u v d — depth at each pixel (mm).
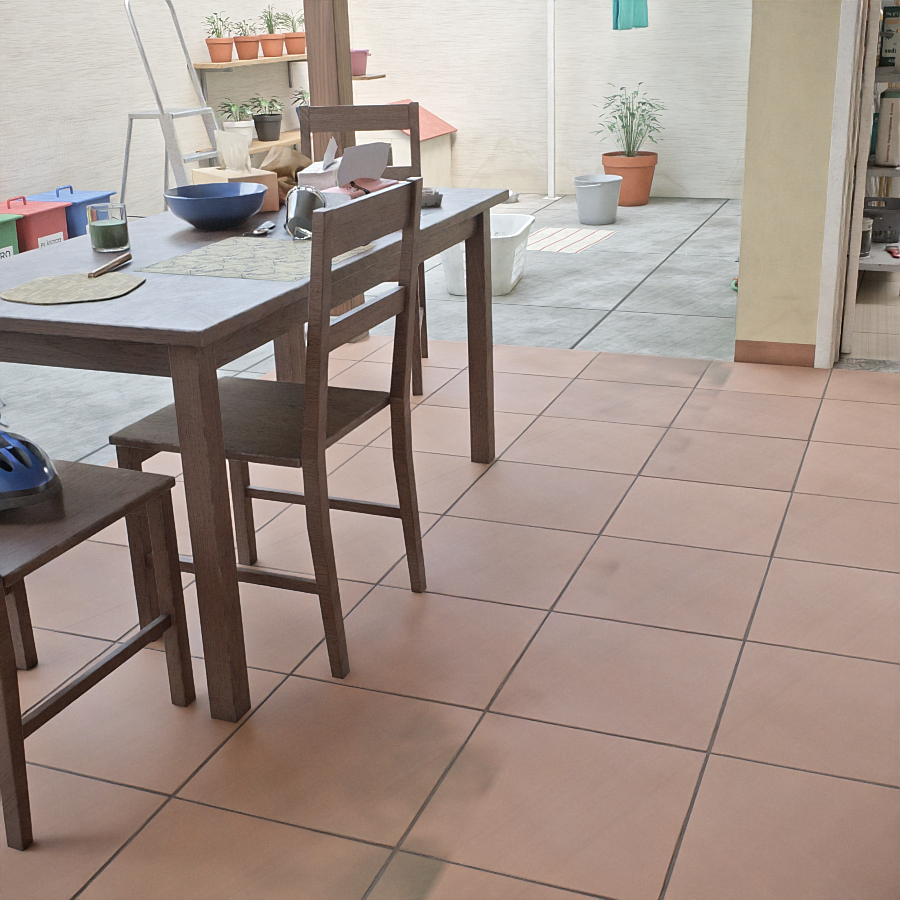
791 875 1780
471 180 8181
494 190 3182
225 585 2116
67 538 1898
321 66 4313
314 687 2310
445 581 2716
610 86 7638
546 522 3003
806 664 2334
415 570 2645
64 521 1960
